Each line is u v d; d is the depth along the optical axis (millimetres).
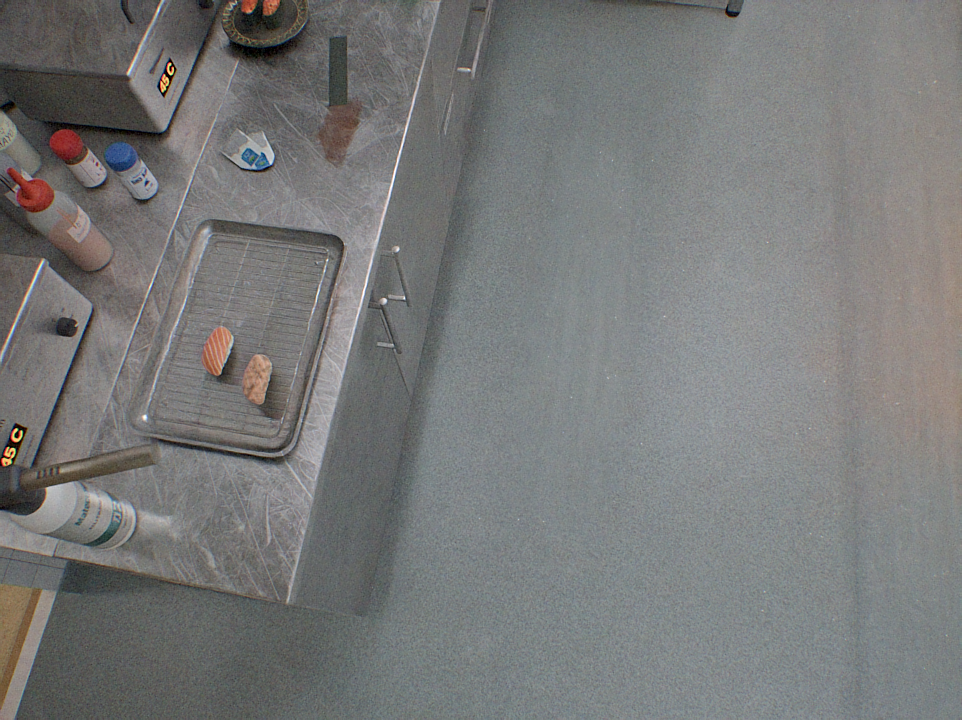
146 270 1030
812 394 1821
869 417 1795
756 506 1720
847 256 1968
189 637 1639
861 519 1700
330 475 1078
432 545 1705
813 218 2017
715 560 1675
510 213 2046
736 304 1922
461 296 1951
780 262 1966
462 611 1648
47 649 1635
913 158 2087
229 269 1025
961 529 1684
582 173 2092
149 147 1114
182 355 977
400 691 1587
